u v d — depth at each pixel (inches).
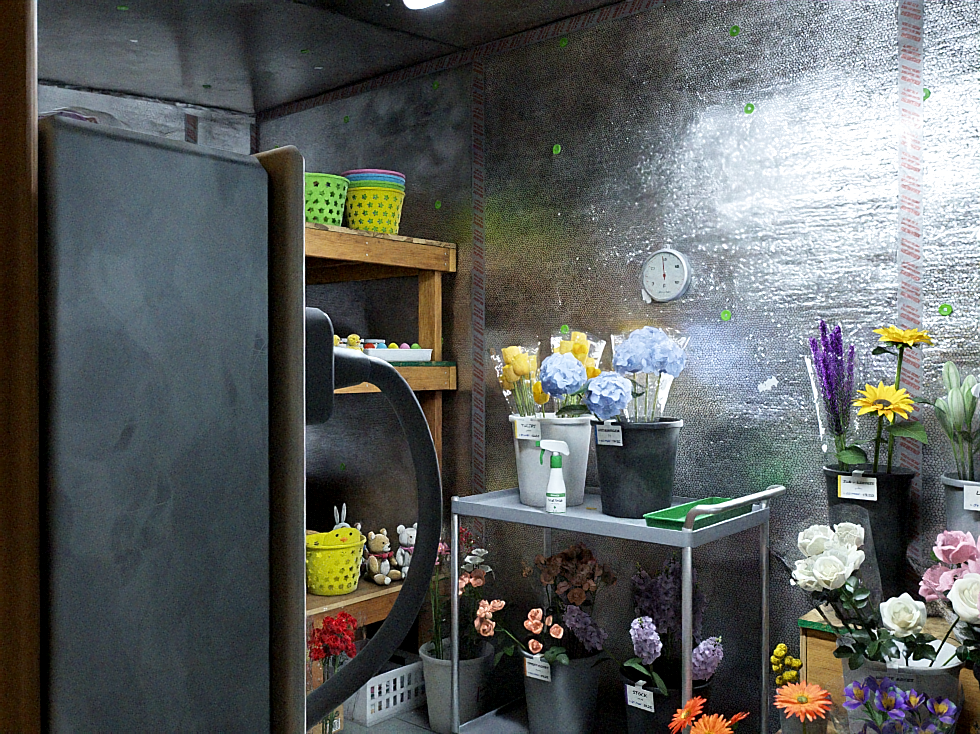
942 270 90.10
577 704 101.88
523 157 124.87
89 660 4.95
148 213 5.21
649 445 95.35
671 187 109.89
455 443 133.61
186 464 5.41
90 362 4.95
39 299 4.82
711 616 106.78
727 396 105.28
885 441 84.66
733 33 104.52
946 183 89.81
